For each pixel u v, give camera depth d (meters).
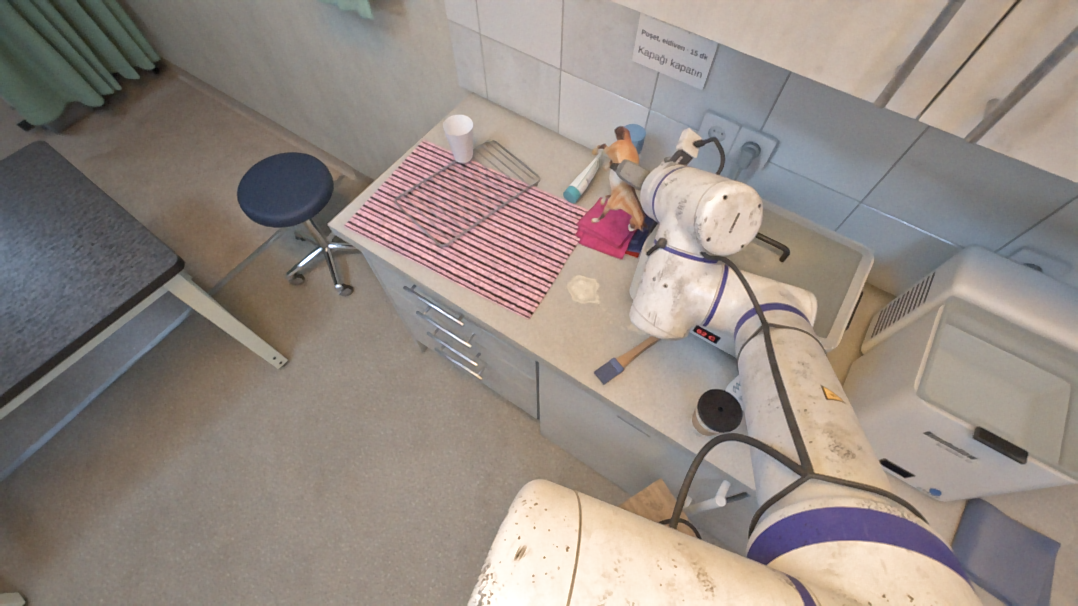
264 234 2.286
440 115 1.620
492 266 1.148
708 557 0.235
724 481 1.038
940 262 0.997
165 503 1.742
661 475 1.302
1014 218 0.854
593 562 0.214
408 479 1.788
